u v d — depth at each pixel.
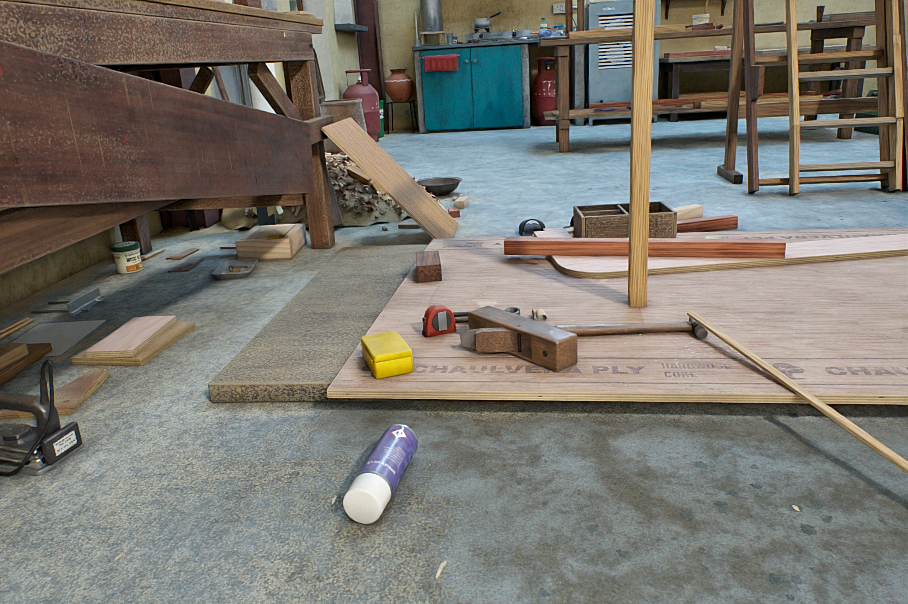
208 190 1.572
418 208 2.711
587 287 1.913
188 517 1.137
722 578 0.936
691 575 0.945
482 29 7.070
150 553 1.056
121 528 1.119
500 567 0.982
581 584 0.941
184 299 2.250
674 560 0.974
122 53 1.372
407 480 1.200
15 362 1.759
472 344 1.526
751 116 3.216
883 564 0.943
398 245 2.553
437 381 1.408
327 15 6.035
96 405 1.551
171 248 2.931
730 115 3.568
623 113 4.978
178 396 1.569
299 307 1.955
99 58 1.298
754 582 0.925
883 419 1.296
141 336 1.844
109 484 1.244
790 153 3.166
